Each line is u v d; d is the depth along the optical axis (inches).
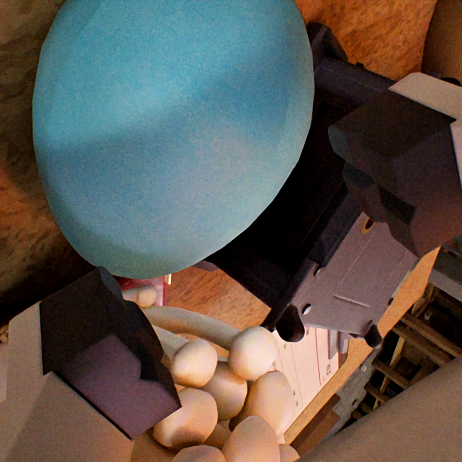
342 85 7.26
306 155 7.24
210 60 3.36
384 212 2.89
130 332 2.64
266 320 6.67
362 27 8.41
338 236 6.83
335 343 17.11
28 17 4.38
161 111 3.39
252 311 11.22
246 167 3.73
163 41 3.32
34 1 4.35
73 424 2.37
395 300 21.80
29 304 6.11
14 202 5.25
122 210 3.82
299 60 3.80
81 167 3.72
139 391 2.60
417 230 2.70
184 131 3.45
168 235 4.01
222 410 4.93
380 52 9.31
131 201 3.75
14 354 2.54
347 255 7.18
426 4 9.64
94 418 2.51
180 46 3.33
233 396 4.94
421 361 203.75
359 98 7.09
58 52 3.63
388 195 2.81
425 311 193.77
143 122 3.42
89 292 2.67
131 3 3.38
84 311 2.56
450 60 10.30
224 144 3.56
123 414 2.64
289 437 20.65
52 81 3.66
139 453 4.26
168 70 3.34
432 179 2.55
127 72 3.35
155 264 4.38
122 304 2.83
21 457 2.07
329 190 6.86
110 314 2.49
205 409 4.24
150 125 3.43
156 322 5.46
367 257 7.86
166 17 3.34
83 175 3.75
